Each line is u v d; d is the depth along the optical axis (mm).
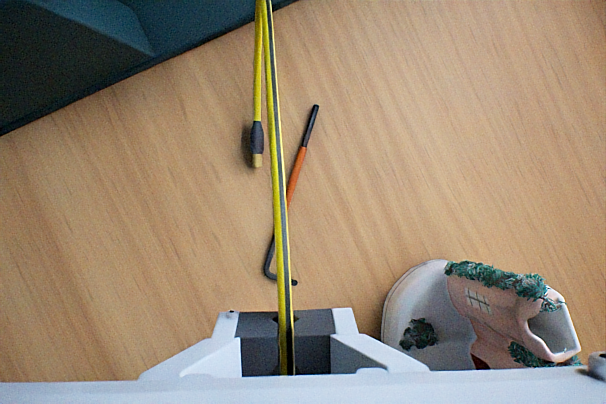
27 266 260
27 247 260
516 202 285
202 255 268
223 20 257
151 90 266
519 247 285
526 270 285
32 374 260
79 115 262
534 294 183
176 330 267
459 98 282
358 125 276
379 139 278
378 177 277
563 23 288
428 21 280
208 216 268
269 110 152
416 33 280
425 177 280
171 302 266
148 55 246
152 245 266
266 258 269
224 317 133
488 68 284
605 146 290
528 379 86
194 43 257
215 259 269
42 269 260
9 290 259
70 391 86
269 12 176
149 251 265
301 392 84
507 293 201
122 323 264
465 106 282
